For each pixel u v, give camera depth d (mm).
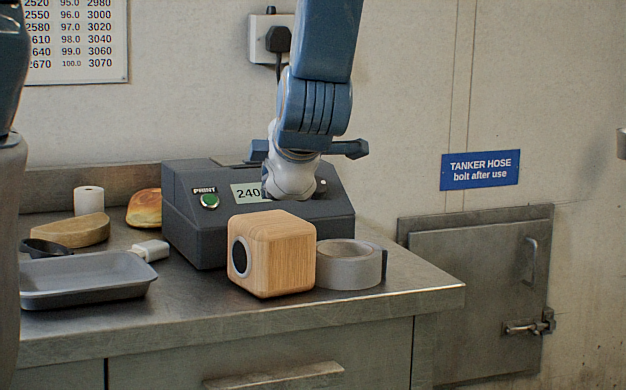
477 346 2294
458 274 2225
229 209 1534
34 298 1326
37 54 1770
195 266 1520
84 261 1480
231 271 1457
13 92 820
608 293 2452
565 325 2421
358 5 999
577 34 2235
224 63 1919
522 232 2269
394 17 2042
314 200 1593
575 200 2343
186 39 1878
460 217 2208
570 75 2253
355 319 1440
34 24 1756
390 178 2127
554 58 2225
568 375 2462
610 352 2501
